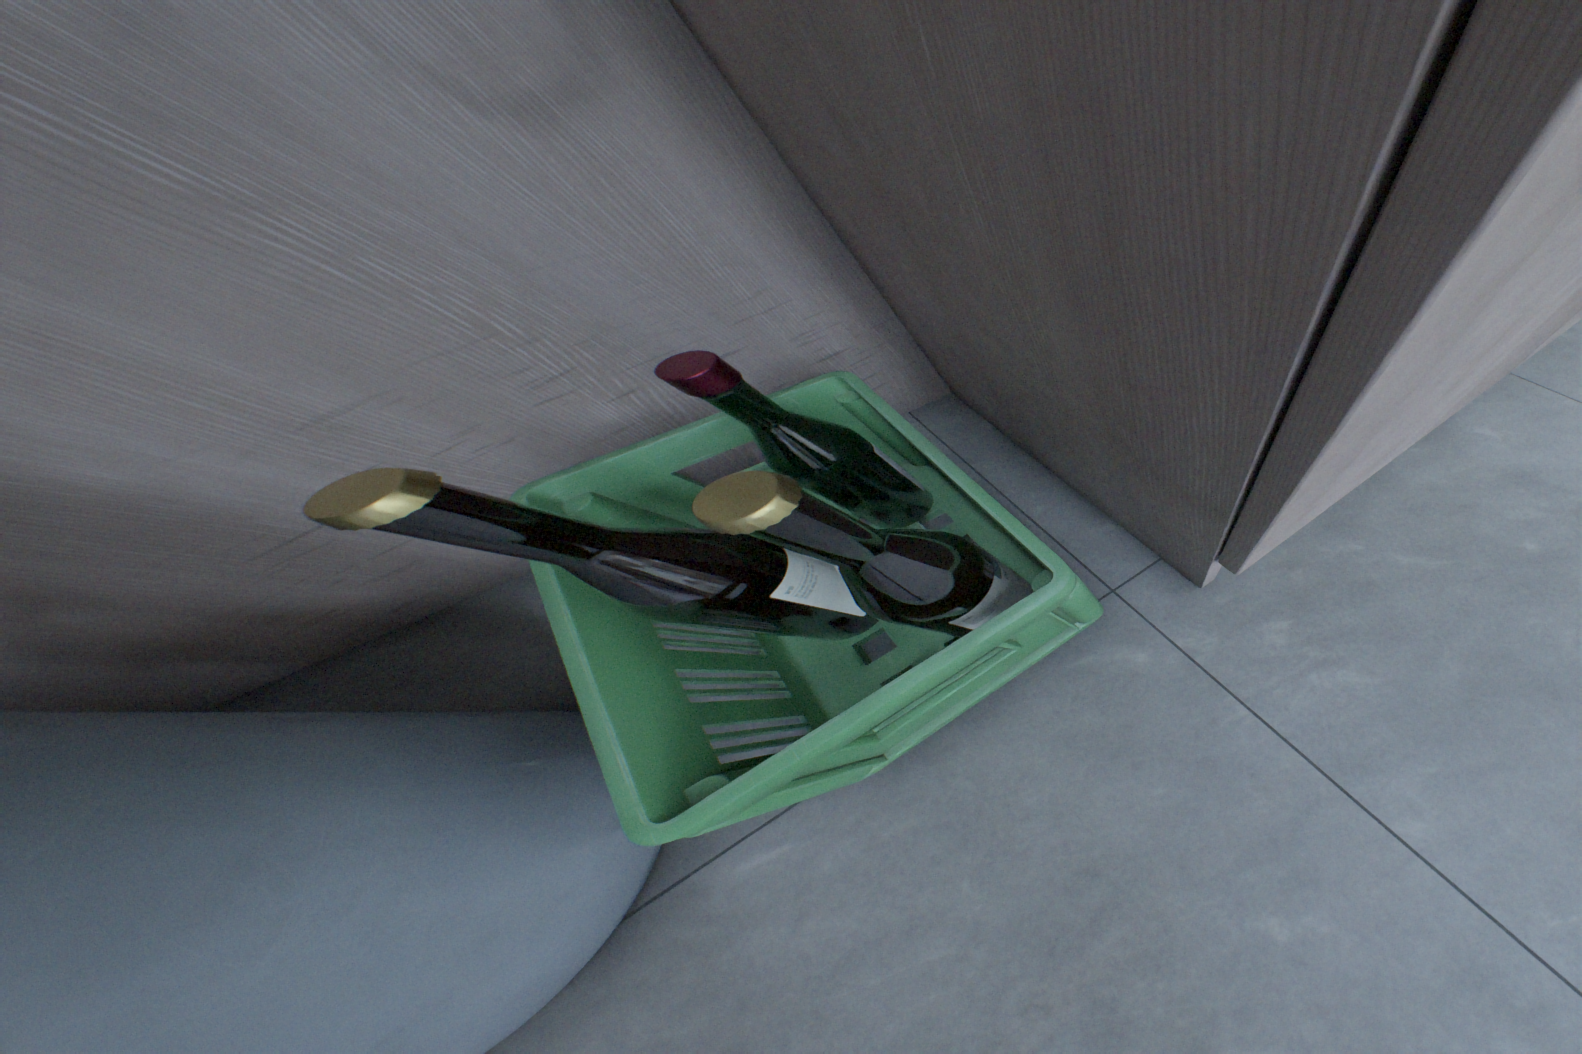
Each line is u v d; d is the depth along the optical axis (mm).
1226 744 315
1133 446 234
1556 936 258
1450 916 263
